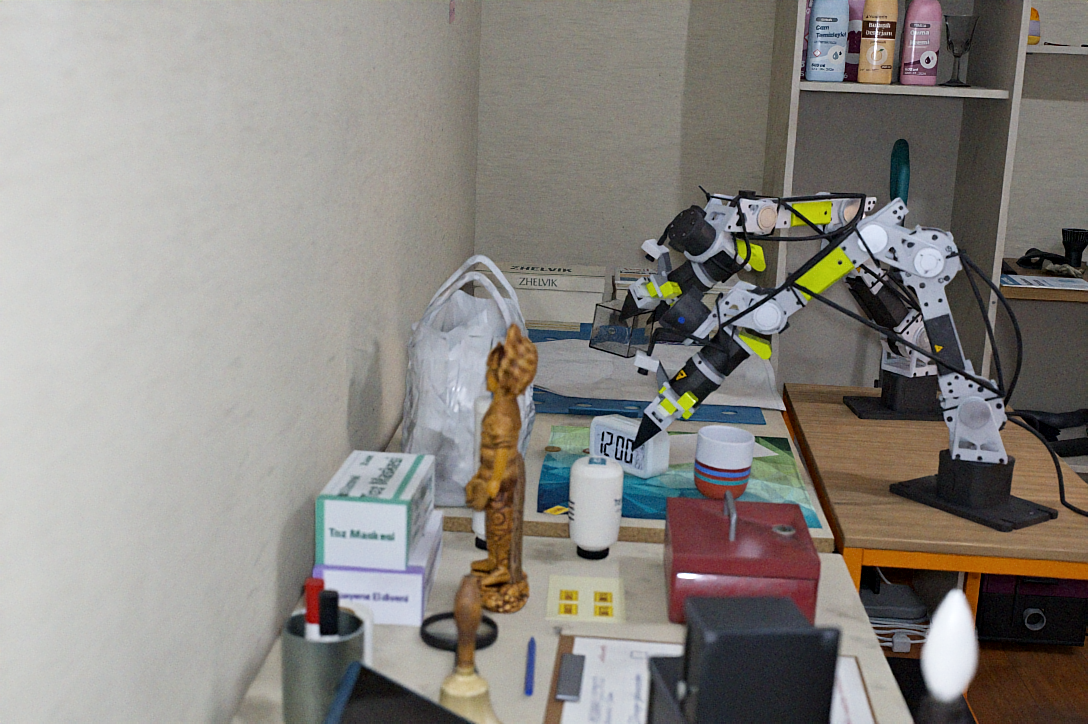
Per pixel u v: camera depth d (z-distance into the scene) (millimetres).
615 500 1780
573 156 3632
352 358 1993
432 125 2731
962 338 3422
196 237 1212
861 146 3570
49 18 876
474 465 1805
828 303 1976
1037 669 3324
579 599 1671
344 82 1831
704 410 2539
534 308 3299
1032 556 1904
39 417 893
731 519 1639
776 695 1045
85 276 959
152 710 1157
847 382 3709
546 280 3280
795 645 1037
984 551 1907
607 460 1802
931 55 3220
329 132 1752
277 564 1587
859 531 1939
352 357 1992
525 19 3562
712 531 1672
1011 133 3111
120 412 1043
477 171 3655
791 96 3120
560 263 3697
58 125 899
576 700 1403
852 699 1436
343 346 1919
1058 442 3338
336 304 1854
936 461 2285
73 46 917
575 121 3612
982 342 3239
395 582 1570
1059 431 3420
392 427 2410
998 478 2030
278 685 1425
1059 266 3352
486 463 1604
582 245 3683
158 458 1138
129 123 1030
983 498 2019
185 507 1220
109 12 979
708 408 2554
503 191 3663
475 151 3600
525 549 1830
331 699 1317
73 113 923
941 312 1996
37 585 904
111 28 984
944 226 3604
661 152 3618
